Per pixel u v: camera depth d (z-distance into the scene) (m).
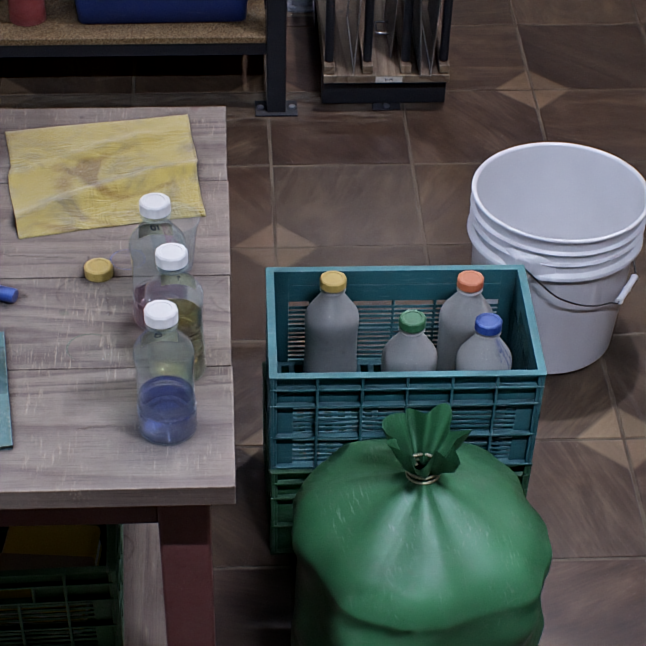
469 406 2.658
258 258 3.463
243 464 3.034
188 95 3.896
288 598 2.809
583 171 3.194
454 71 3.992
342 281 2.685
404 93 3.863
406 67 3.770
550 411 3.150
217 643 2.738
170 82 3.934
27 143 2.490
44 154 2.471
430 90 3.861
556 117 3.859
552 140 3.792
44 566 2.507
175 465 2.016
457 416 2.673
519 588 2.308
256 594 2.814
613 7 4.222
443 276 2.790
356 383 2.610
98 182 2.416
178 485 1.992
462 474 2.370
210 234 2.342
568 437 3.100
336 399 2.634
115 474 2.003
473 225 3.078
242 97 3.894
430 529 2.297
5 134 2.508
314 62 4.008
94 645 2.483
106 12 3.693
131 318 2.210
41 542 2.543
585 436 3.103
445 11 3.690
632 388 3.200
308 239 3.513
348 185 3.653
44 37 3.676
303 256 3.472
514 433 2.695
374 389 2.608
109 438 2.047
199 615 2.218
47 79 3.934
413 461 2.331
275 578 2.840
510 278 2.799
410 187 3.652
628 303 3.382
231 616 2.779
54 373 2.129
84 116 2.546
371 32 3.720
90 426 2.061
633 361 3.256
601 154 3.151
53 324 2.198
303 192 3.632
